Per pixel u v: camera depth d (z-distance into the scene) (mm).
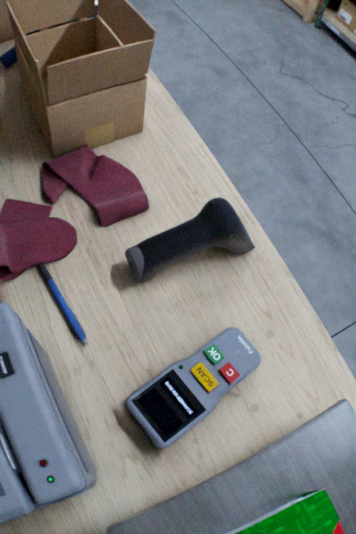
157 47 2169
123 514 425
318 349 542
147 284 555
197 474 456
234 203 629
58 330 514
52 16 597
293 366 528
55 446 308
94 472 417
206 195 630
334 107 2121
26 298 527
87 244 571
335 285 1628
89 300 536
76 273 550
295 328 552
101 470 446
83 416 471
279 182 1824
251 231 611
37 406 320
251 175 1821
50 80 481
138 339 521
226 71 2134
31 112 669
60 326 516
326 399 512
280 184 1819
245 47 2268
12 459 299
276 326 550
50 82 484
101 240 576
